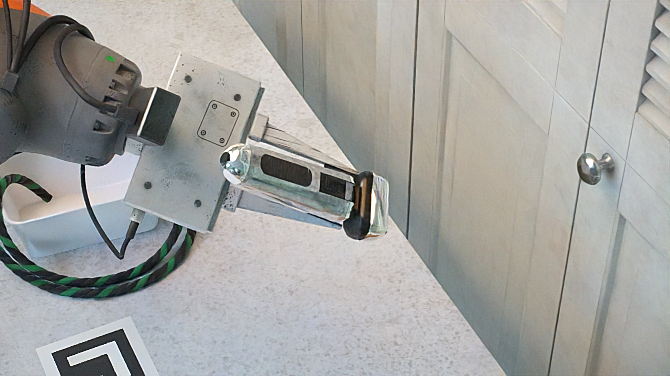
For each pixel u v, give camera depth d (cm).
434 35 164.1
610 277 142.4
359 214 110.0
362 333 131.5
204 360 129.0
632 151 129.8
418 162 181.3
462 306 182.6
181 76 110.2
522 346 167.9
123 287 135.1
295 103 159.3
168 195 109.4
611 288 143.4
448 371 127.8
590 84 133.3
